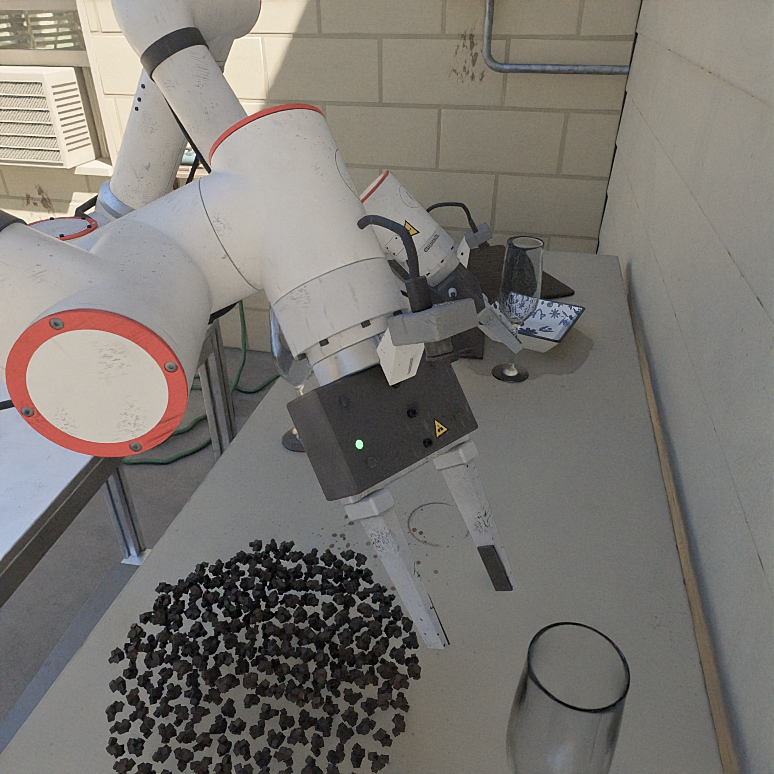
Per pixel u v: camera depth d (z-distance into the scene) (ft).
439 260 2.881
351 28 6.538
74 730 1.704
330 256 1.194
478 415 2.963
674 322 3.111
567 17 6.045
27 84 7.426
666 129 3.855
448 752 1.649
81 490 2.663
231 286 1.285
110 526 6.015
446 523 2.361
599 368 3.327
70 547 5.789
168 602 1.749
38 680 3.774
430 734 1.689
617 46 6.068
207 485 2.551
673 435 2.808
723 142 2.621
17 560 2.314
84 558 5.675
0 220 0.950
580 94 6.349
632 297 4.309
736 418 2.051
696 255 2.831
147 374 0.955
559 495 2.489
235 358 8.776
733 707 1.784
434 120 6.810
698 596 2.189
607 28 6.015
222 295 1.300
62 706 1.761
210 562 2.205
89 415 0.981
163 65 2.422
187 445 7.089
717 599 2.022
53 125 7.620
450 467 1.381
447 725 1.710
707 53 3.044
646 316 3.769
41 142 7.770
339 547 2.262
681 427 2.710
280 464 2.662
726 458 2.079
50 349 0.916
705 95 3.048
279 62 6.883
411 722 1.718
